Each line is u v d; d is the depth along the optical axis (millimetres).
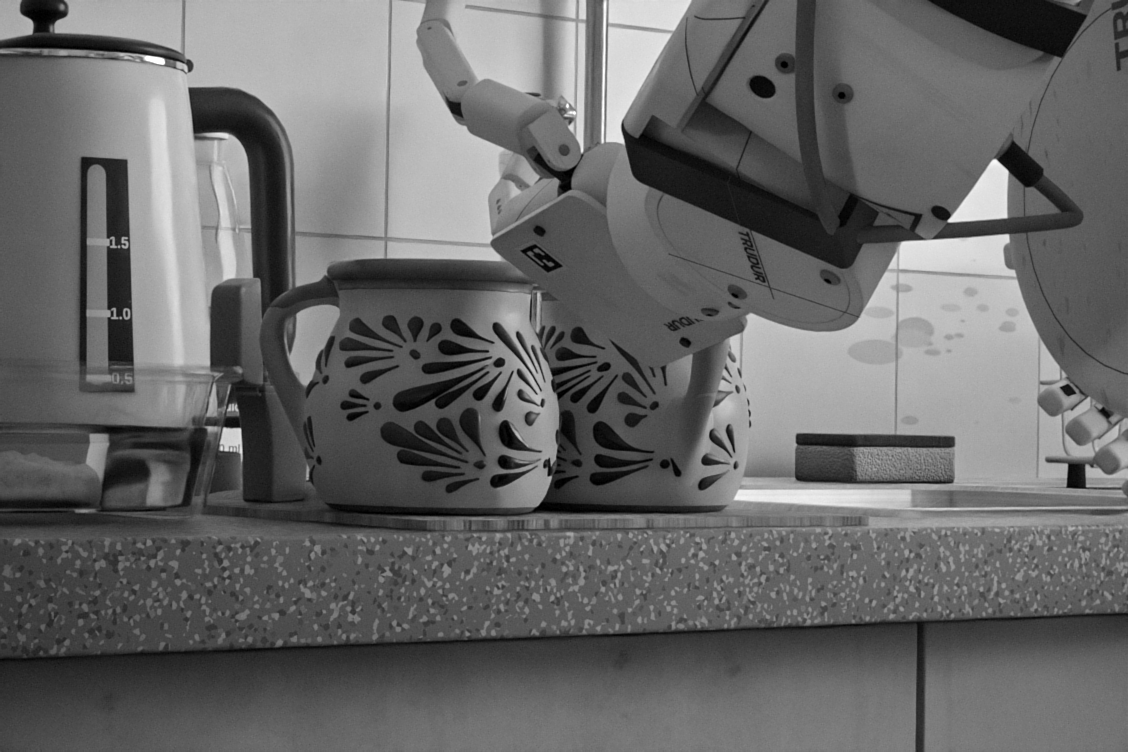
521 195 1067
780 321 947
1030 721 1369
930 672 1329
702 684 1245
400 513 1171
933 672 1330
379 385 1164
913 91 821
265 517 1219
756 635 1264
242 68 1788
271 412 1272
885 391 2121
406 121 1862
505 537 1131
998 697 1356
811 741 1284
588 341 1248
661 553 1179
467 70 1050
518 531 1145
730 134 888
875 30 820
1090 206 991
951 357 2163
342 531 1114
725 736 1253
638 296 1043
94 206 1403
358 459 1167
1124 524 1353
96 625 1021
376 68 1848
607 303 1061
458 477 1162
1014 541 1305
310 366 1816
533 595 1139
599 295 1059
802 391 2071
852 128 830
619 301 1054
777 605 1218
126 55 1421
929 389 2149
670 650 1234
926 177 831
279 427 1279
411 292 1173
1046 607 1318
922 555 1270
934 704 1331
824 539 1234
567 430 1241
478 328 1174
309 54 1818
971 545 1288
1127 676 1411
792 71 827
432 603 1109
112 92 1415
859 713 1302
